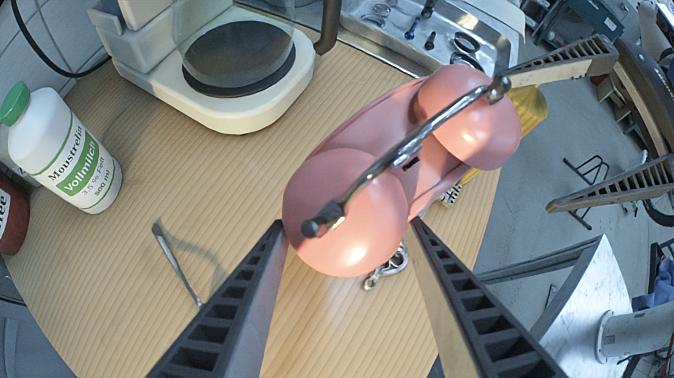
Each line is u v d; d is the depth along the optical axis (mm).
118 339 199
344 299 252
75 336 185
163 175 268
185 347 55
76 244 221
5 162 158
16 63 160
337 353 233
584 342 366
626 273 1385
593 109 2014
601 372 341
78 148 175
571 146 1698
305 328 238
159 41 248
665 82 94
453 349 62
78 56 277
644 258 1485
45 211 223
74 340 183
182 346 55
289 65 289
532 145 1600
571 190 1533
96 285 213
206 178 274
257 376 67
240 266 89
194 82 265
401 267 259
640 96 115
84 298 204
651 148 119
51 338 172
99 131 272
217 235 256
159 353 204
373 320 249
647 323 251
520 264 757
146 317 214
